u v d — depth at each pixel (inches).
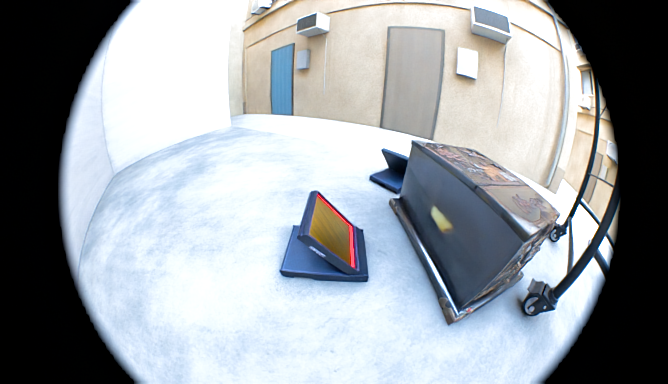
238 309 7.96
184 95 41.34
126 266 6.25
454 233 9.33
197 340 5.08
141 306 4.50
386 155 22.61
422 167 13.30
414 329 7.52
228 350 5.39
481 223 7.12
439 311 8.32
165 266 8.67
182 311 6.29
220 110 58.02
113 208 11.45
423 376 4.66
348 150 34.83
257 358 5.52
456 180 9.29
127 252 7.50
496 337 5.14
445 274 9.66
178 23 20.64
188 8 18.90
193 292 7.89
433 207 11.84
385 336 7.35
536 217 4.90
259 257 11.88
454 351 5.55
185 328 5.37
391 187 21.13
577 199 6.43
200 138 47.93
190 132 50.06
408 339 7.00
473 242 7.57
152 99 29.94
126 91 17.69
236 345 5.85
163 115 36.94
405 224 15.14
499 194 6.79
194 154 32.65
